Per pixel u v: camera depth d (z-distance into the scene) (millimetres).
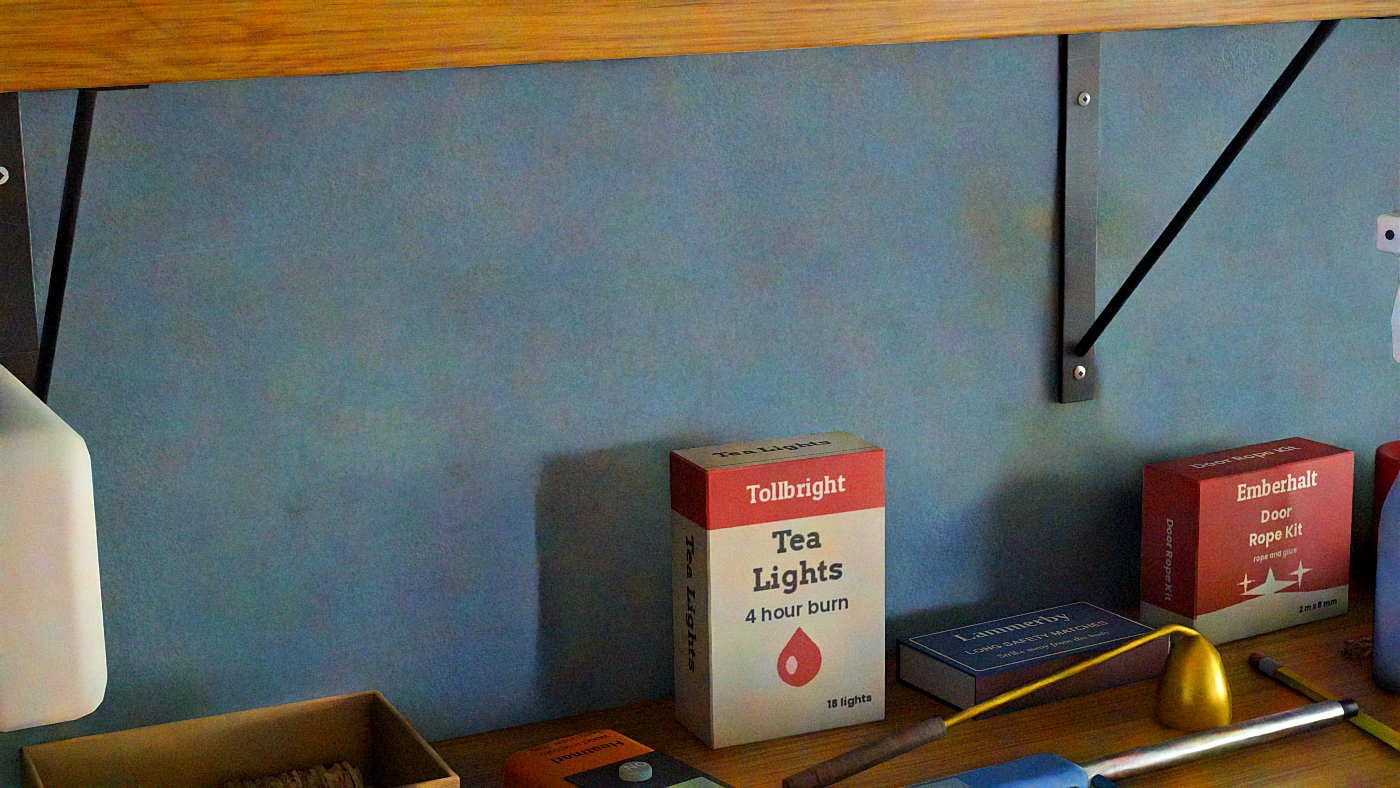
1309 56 954
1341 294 1200
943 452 1102
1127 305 1137
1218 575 1100
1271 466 1108
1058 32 787
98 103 889
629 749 924
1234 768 954
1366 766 953
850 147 1048
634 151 998
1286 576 1125
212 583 945
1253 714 1016
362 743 908
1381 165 1197
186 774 881
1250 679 1061
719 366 1037
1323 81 1169
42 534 521
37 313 893
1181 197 1140
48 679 528
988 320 1100
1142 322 1143
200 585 943
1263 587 1117
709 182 1018
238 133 916
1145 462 1160
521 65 967
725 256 1028
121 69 644
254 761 891
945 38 767
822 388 1064
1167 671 1003
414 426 974
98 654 535
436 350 972
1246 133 992
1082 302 1119
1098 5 792
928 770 959
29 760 840
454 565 994
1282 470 1110
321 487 960
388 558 979
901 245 1070
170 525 933
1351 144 1185
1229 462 1118
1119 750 977
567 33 703
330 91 931
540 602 1017
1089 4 790
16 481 516
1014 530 1130
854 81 1042
